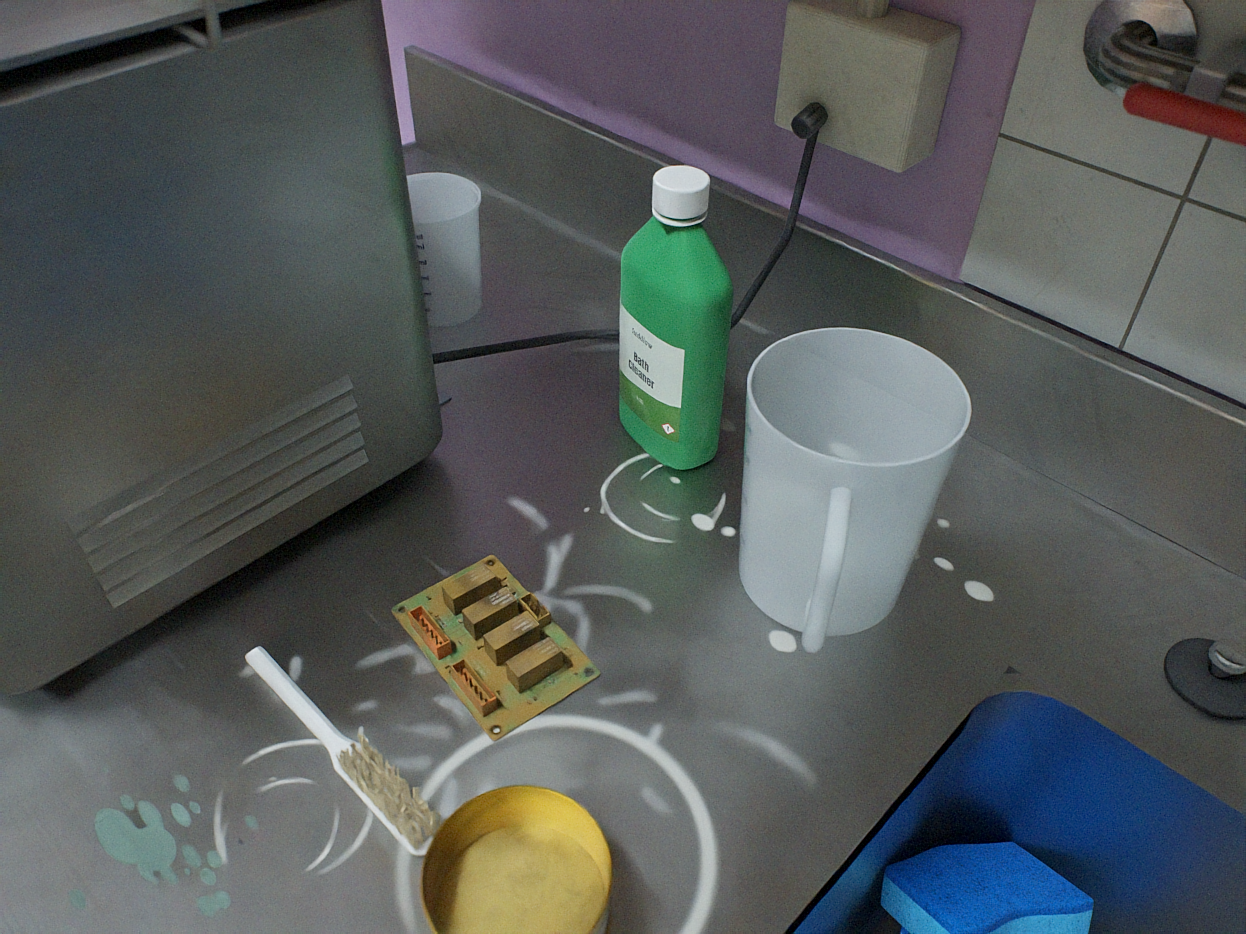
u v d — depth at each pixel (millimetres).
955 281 679
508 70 898
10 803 496
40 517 475
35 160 398
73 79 397
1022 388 655
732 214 759
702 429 654
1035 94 573
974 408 689
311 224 505
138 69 410
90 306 443
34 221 409
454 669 541
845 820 495
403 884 469
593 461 682
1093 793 566
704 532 635
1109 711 542
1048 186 594
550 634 573
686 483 668
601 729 531
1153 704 546
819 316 748
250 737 525
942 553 625
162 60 415
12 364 430
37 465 461
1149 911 580
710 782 509
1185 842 535
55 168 405
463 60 936
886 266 683
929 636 578
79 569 504
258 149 464
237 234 478
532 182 912
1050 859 619
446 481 666
